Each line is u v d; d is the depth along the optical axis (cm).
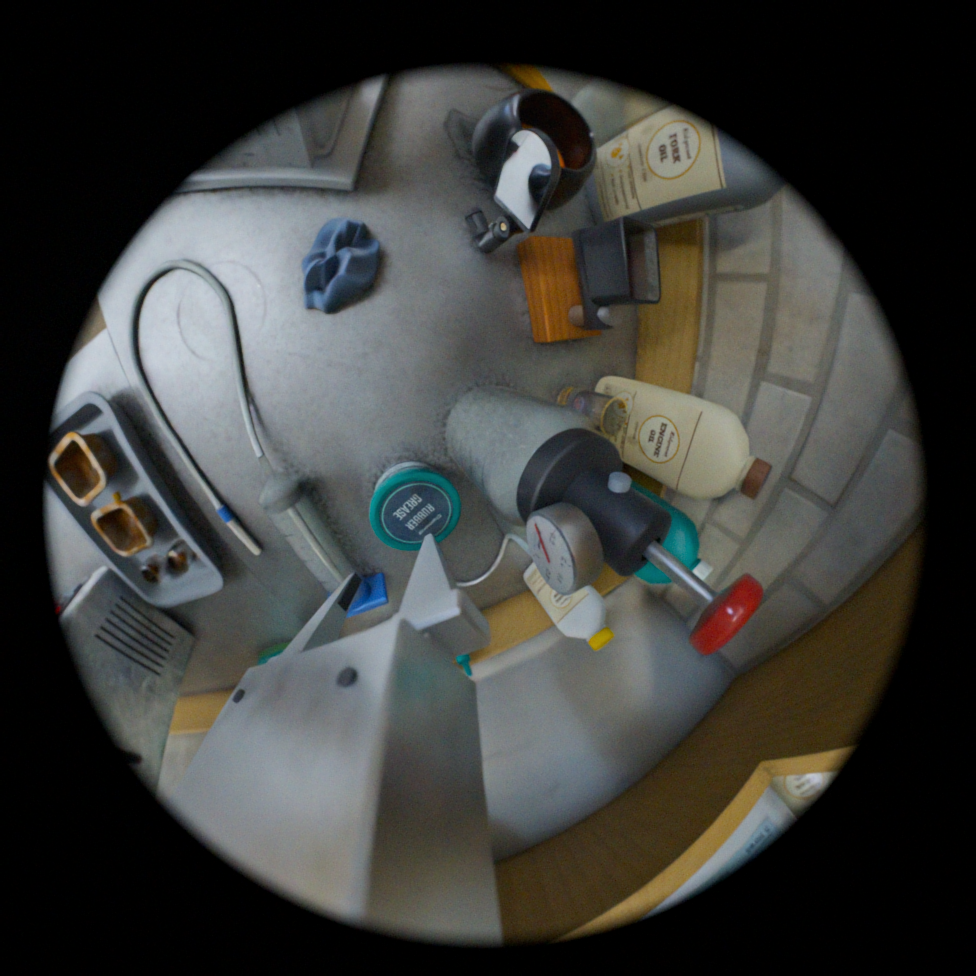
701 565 23.2
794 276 8.6
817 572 15.0
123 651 9.5
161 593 16.1
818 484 14.1
